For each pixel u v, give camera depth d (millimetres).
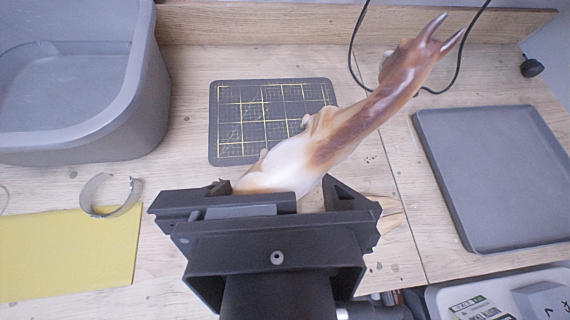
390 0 439
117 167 347
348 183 375
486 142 435
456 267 337
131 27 359
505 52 562
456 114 455
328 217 93
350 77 474
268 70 458
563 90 532
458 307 452
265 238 90
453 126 443
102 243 301
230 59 460
